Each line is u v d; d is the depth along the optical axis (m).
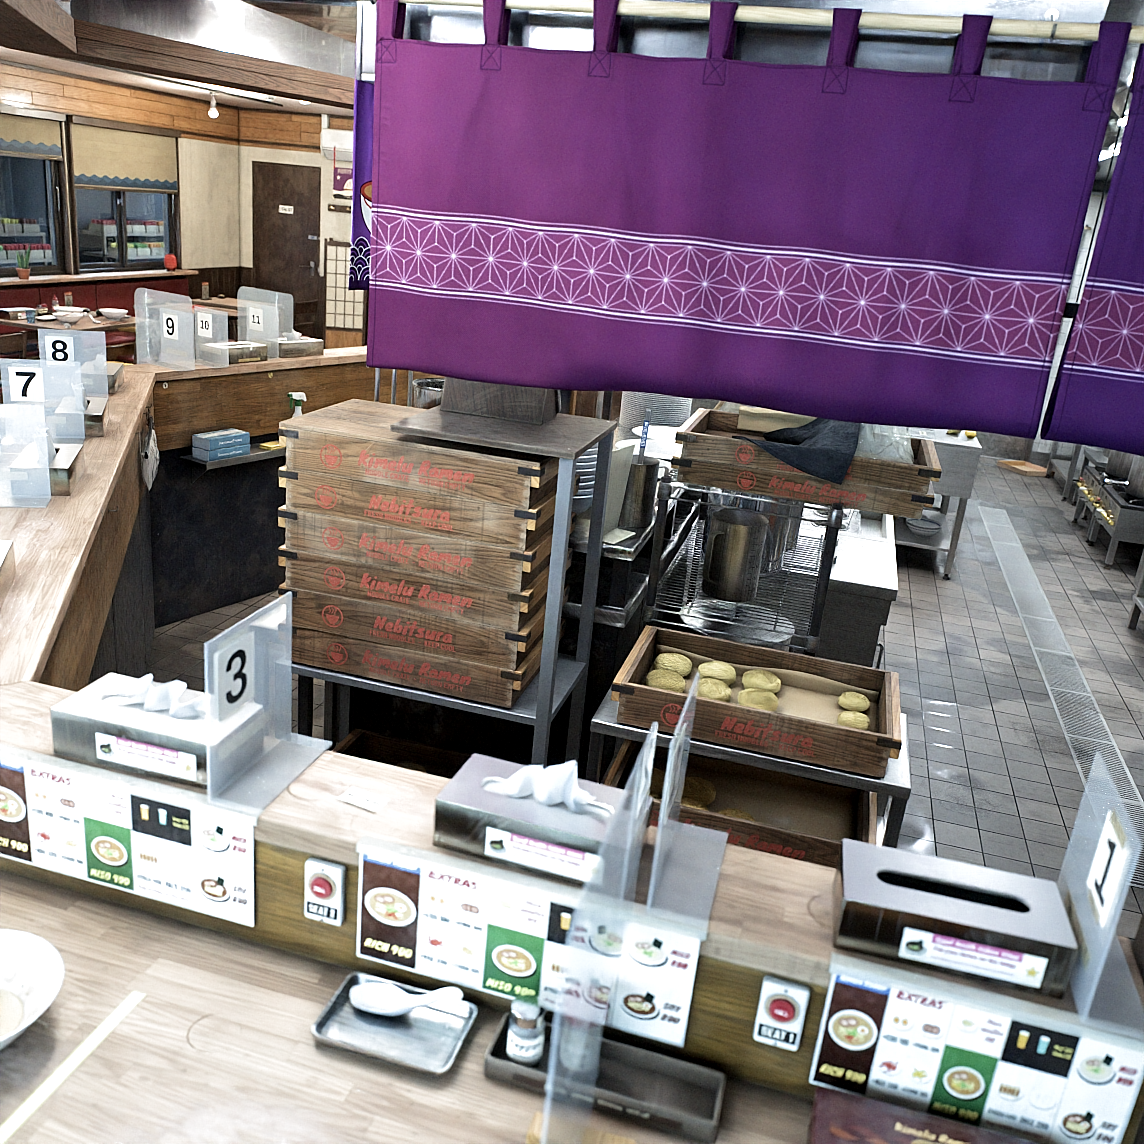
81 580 2.247
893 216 1.782
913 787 3.818
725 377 1.927
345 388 5.058
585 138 1.885
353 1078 1.215
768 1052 1.243
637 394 4.134
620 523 2.831
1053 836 3.588
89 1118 1.132
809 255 1.845
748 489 2.524
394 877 1.309
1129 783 3.999
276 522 4.945
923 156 1.751
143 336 7.540
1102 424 1.786
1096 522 7.162
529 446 2.188
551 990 1.295
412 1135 1.149
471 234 2.007
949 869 1.254
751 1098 1.241
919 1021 1.168
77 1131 1.115
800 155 1.806
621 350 1.953
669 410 4.129
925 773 3.927
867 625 3.464
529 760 2.910
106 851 1.430
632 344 1.945
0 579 1.878
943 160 1.745
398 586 2.388
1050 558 6.837
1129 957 1.236
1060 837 3.586
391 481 2.313
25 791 1.438
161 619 4.525
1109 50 1.641
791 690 2.537
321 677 2.512
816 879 1.326
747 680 2.489
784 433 2.727
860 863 1.248
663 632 2.611
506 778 1.357
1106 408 1.782
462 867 1.282
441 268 2.032
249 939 1.415
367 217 2.409
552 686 2.362
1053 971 1.147
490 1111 1.189
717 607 2.687
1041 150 1.709
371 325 2.116
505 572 2.303
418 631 2.409
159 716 1.426
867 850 1.276
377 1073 1.225
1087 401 1.784
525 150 1.923
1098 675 5.004
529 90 1.890
